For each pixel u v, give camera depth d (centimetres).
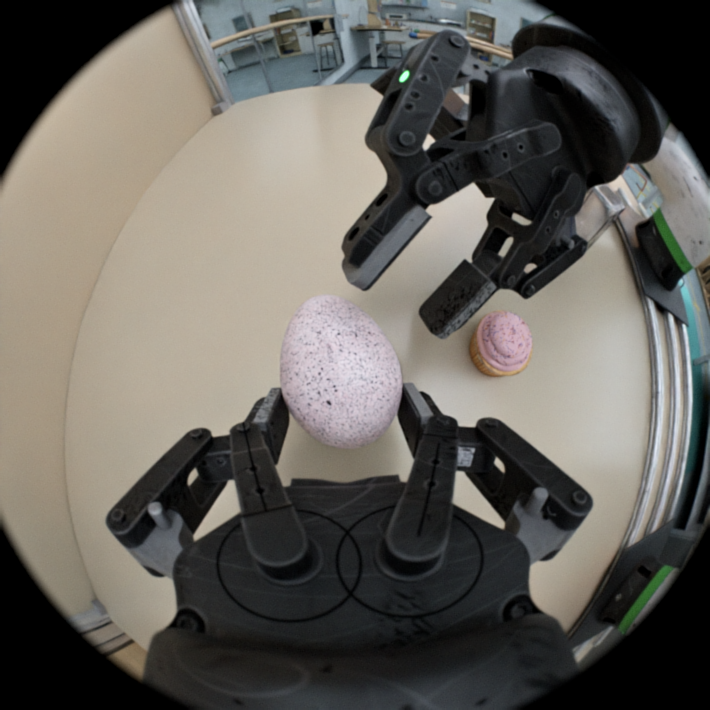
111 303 32.2
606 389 21.7
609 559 14.2
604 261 25.8
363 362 10.7
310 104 41.7
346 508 5.8
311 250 29.3
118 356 29.1
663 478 14.7
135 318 30.3
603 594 10.2
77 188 20.4
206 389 26.4
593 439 20.6
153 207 37.5
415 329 25.9
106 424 26.7
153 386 27.2
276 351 26.6
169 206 36.3
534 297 25.5
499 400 23.3
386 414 11.3
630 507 16.2
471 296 10.9
